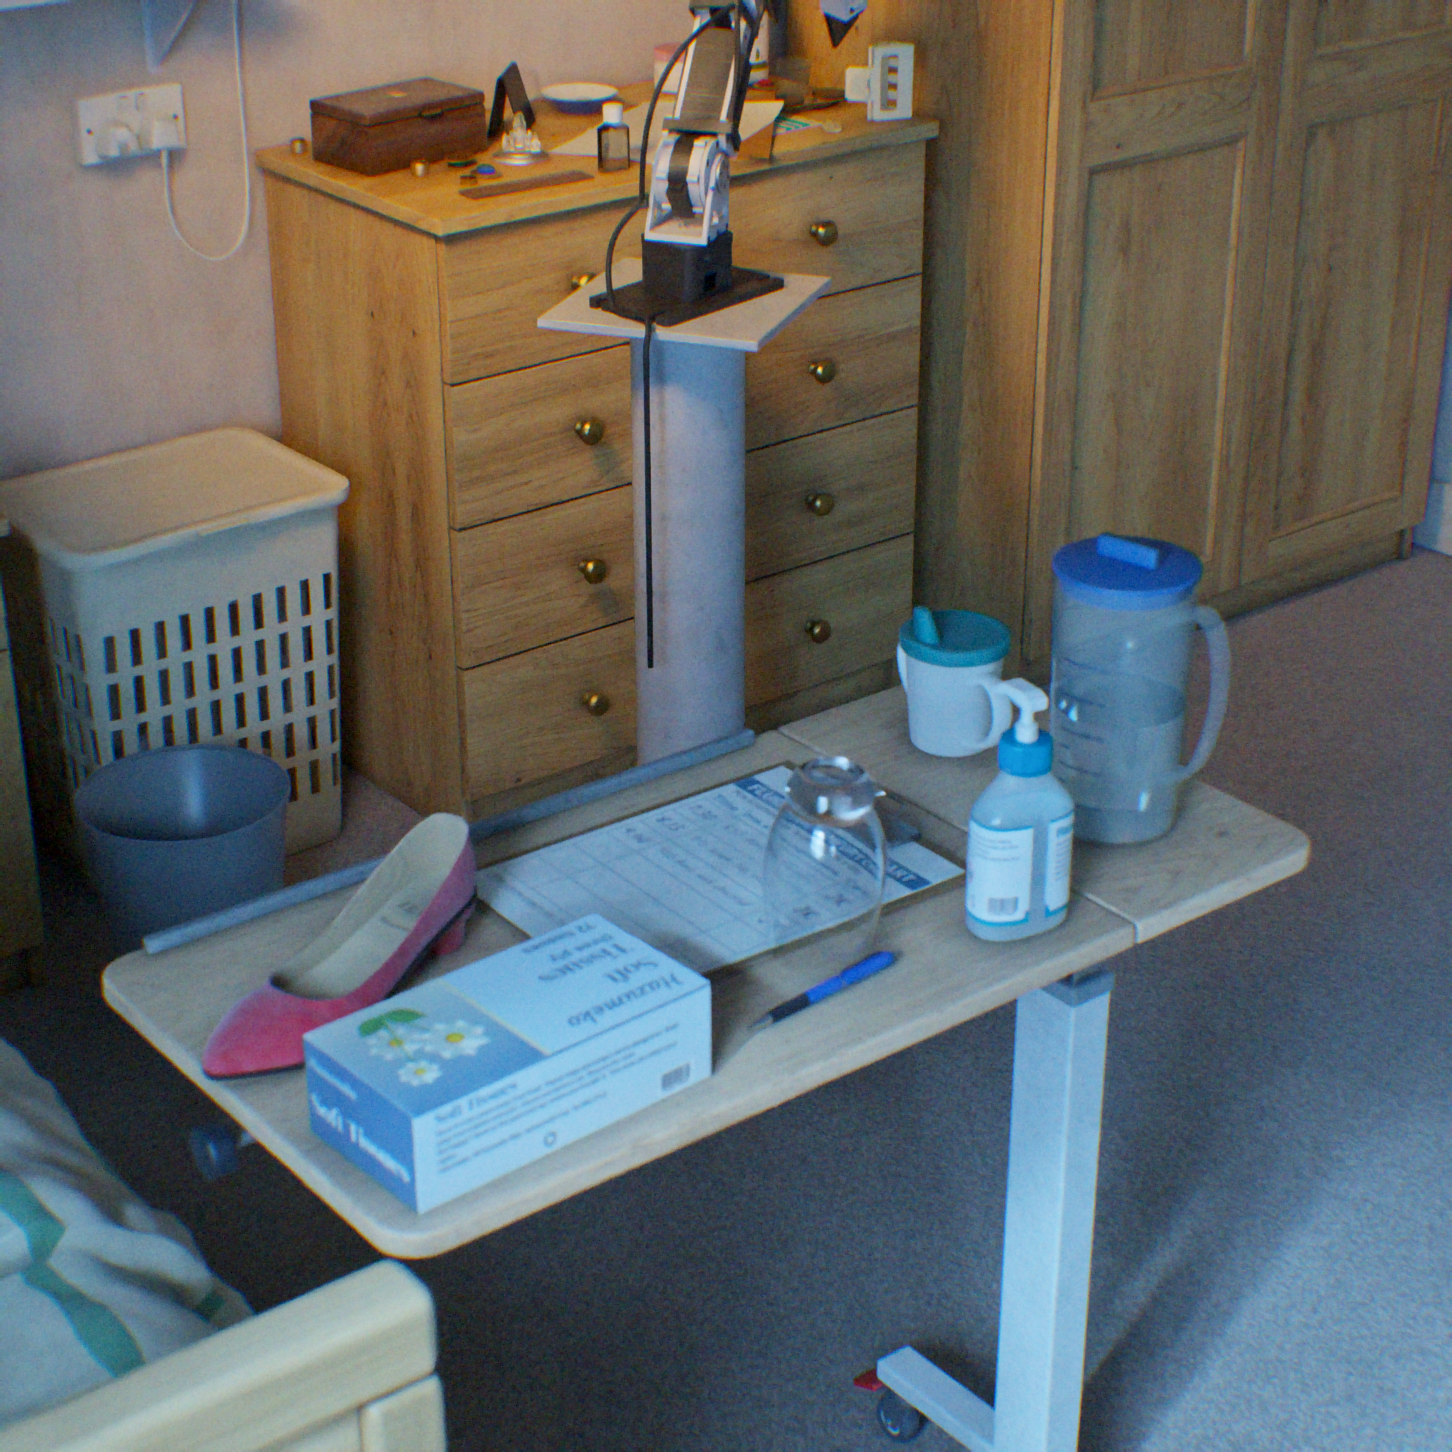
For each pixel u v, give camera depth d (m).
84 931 3.447
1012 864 1.847
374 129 3.407
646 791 2.082
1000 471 3.936
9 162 3.384
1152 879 1.955
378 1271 1.515
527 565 3.526
